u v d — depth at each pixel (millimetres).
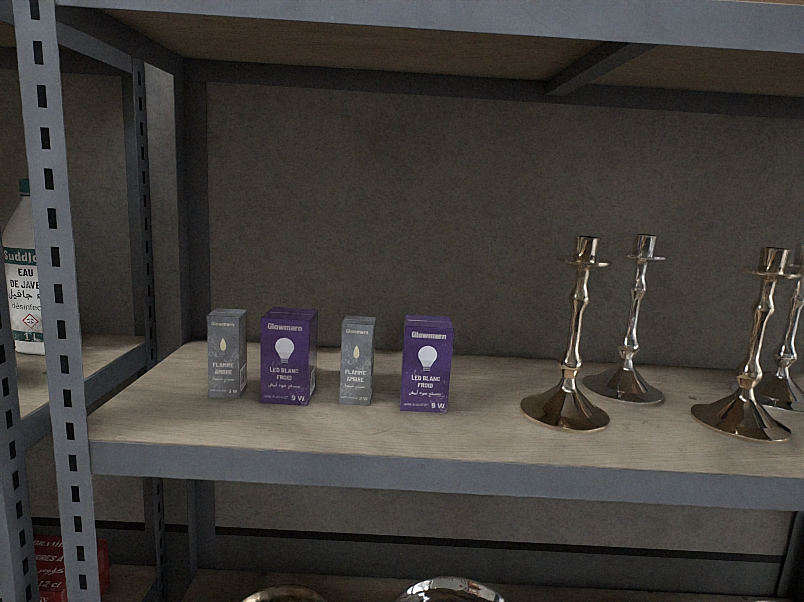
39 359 794
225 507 1020
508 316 937
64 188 513
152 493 1006
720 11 481
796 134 870
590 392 794
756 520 1027
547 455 599
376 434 624
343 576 1041
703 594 1051
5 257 782
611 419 705
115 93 855
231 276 921
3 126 866
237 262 916
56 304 538
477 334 944
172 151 875
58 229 521
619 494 588
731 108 853
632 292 774
